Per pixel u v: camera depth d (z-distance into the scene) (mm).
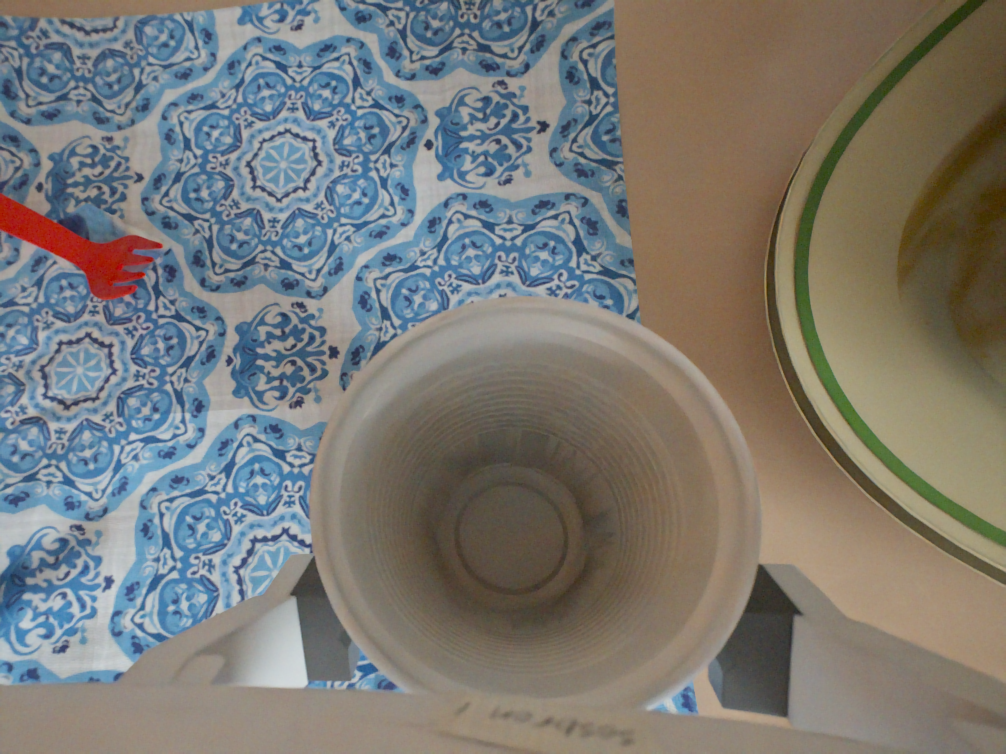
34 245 246
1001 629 170
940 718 78
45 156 255
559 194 215
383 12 245
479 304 104
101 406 223
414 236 221
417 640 107
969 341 172
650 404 108
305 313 221
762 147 208
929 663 80
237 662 96
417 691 91
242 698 69
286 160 237
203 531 208
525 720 61
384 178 228
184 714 66
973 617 170
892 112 178
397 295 217
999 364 170
